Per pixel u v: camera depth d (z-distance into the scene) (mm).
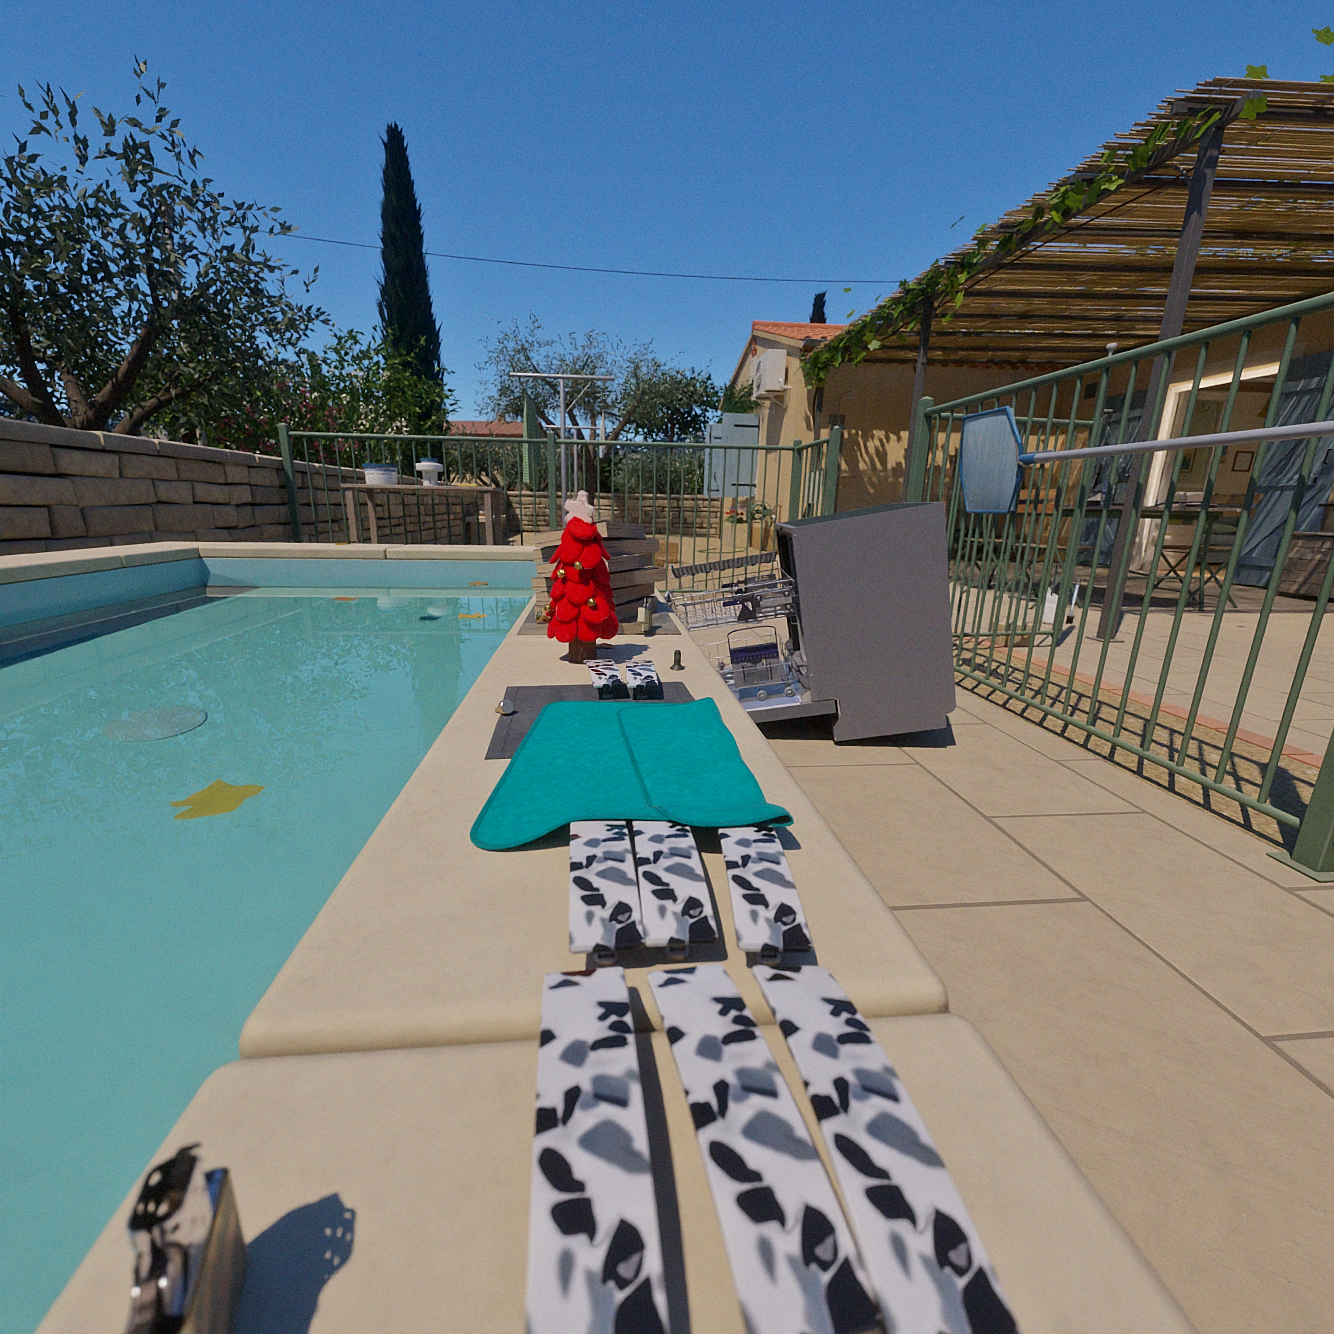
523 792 358
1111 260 4621
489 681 584
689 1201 150
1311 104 2799
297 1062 186
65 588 1585
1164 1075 770
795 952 235
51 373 7756
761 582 2140
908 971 227
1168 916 1075
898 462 8662
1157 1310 131
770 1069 163
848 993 218
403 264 14037
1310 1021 856
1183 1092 747
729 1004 187
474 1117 170
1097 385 8053
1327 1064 789
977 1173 158
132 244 5357
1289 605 4893
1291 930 1045
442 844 305
